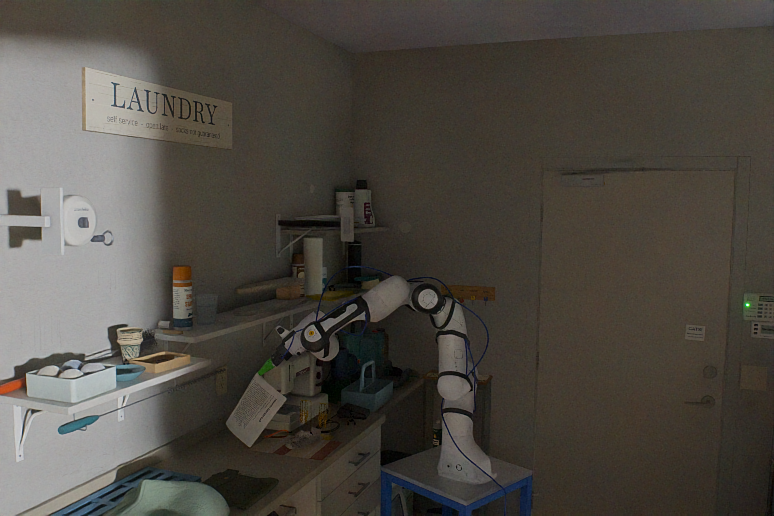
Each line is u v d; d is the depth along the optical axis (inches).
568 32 129.18
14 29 69.97
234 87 108.53
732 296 125.44
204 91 101.27
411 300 92.78
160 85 91.10
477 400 145.47
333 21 123.97
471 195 142.70
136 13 86.94
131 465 88.58
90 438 82.58
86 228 61.66
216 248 105.91
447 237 145.28
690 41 125.14
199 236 101.73
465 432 94.72
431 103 144.39
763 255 123.31
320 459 95.91
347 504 105.70
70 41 77.11
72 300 79.23
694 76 125.36
